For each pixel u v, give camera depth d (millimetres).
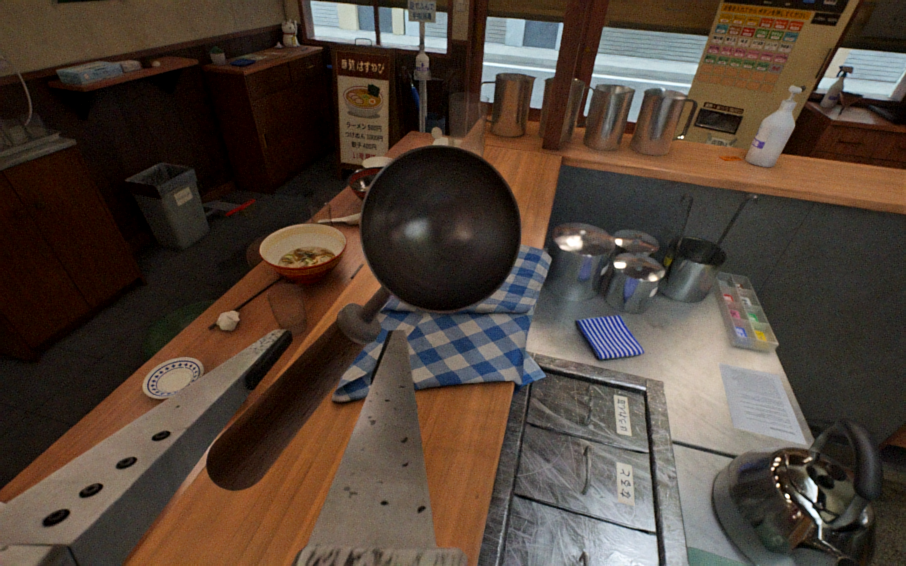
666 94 1238
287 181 3399
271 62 2908
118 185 2376
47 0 1903
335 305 659
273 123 3062
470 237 150
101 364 1875
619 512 525
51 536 73
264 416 148
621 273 1024
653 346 984
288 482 440
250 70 2727
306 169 3602
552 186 1045
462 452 476
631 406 651
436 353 589
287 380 145
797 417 847
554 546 491
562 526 508
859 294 1263
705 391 887
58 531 74
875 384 1429
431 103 3513
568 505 528
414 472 87
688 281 1078
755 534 618
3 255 1673
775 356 979
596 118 1218
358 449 94
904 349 1329
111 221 2059
